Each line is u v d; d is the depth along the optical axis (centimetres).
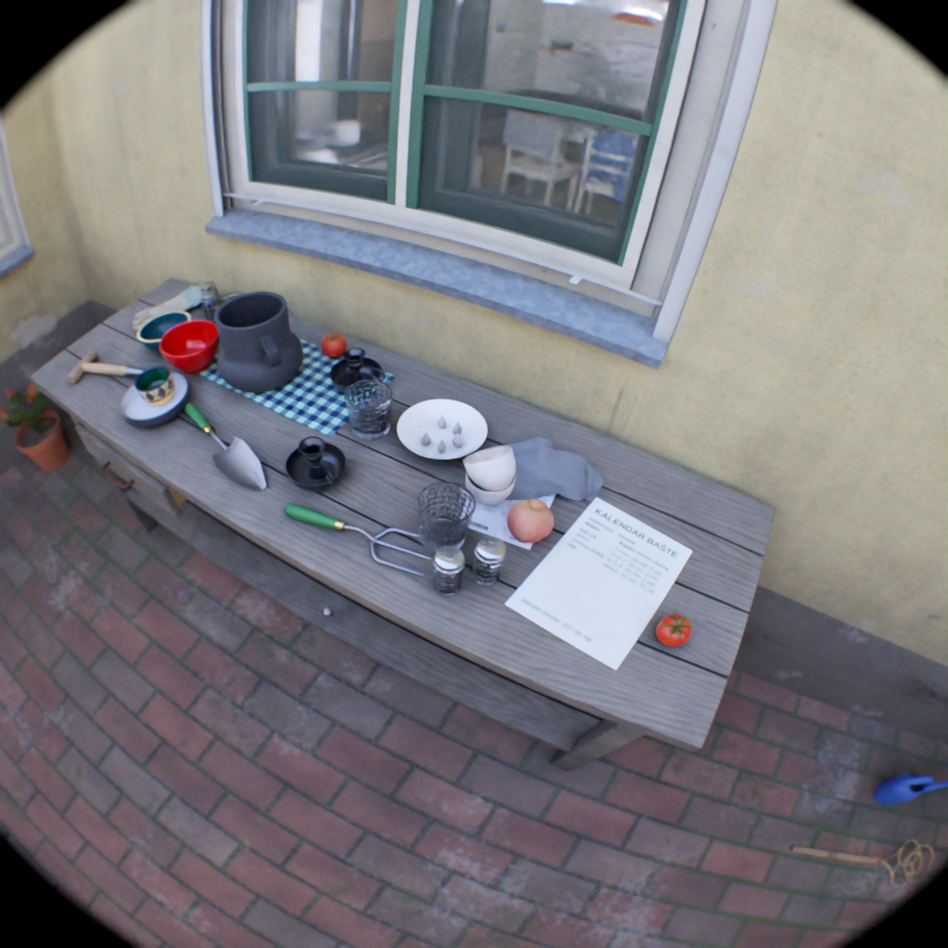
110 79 96.7
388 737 143.3
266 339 103.9
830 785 134.7
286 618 164.7
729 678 163.1
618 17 58.1
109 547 171.2
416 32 71.5
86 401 109.7
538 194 90.8
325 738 140.4
